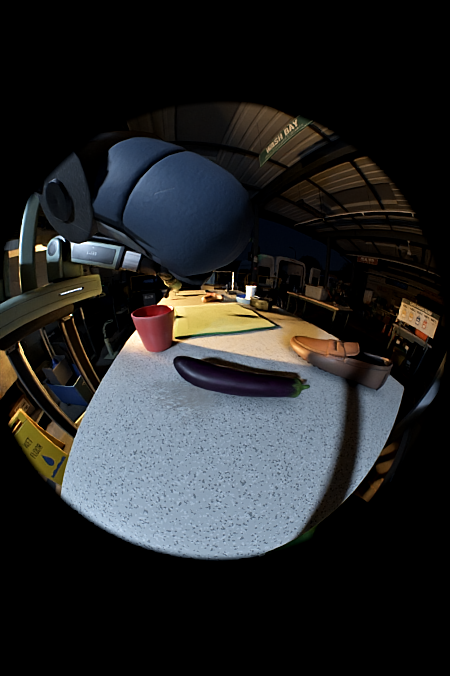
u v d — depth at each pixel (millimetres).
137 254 356
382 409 96
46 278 723
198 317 524
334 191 1417
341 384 188
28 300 109
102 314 2374
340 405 146
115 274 2834
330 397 167
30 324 176
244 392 174
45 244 169
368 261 2841
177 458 101
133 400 167
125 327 2543
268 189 2280
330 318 3780
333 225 3323
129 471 71
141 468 79
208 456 107
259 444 120
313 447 99
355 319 4094
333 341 228
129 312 3134
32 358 524
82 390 699
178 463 96
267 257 4235
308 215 3411
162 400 177
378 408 103
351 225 2557
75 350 450
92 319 1991
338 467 59
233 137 713
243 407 175
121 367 233
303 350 264
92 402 139
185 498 58
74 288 276
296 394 159
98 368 1290
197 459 103
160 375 229
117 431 113
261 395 171
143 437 117
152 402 171
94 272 1901
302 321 543
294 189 2128
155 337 272
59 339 929
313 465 77
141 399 173
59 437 341
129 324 2626
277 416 155
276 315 603
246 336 391
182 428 140
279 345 344
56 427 395
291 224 4563
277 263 4582
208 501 57
